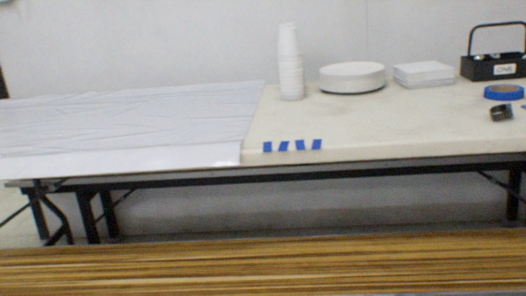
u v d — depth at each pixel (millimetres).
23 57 2106
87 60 2091
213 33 2013
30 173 1254
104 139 1412
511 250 1238
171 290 1204
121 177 1949
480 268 1179
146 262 1334
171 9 1989
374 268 1216
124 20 2018
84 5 2007
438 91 1598
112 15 2014
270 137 1307
